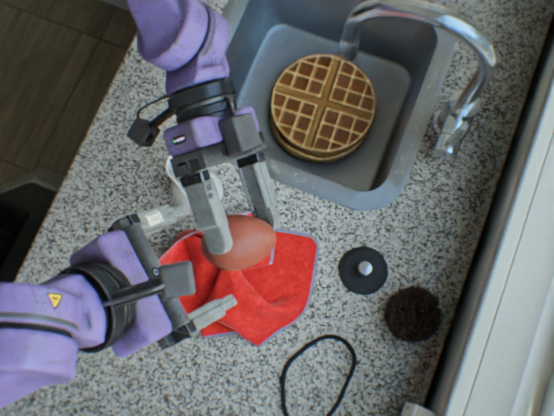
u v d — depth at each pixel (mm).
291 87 1106
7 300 434
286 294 915
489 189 953
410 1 733
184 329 567
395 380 890
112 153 974
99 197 958
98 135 981
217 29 661
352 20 796
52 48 2007
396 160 963
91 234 945
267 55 1166
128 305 513
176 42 633
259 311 880
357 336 905
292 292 918
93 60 1995
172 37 638
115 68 1988
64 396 890
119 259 532
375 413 880
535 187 797
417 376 890
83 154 974
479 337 754
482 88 828
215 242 657
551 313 761
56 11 2038
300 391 888
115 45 2007
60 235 945
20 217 1603
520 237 783
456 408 735
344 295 918
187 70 659
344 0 1052
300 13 1131
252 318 884
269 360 898
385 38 1103
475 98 859
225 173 964
